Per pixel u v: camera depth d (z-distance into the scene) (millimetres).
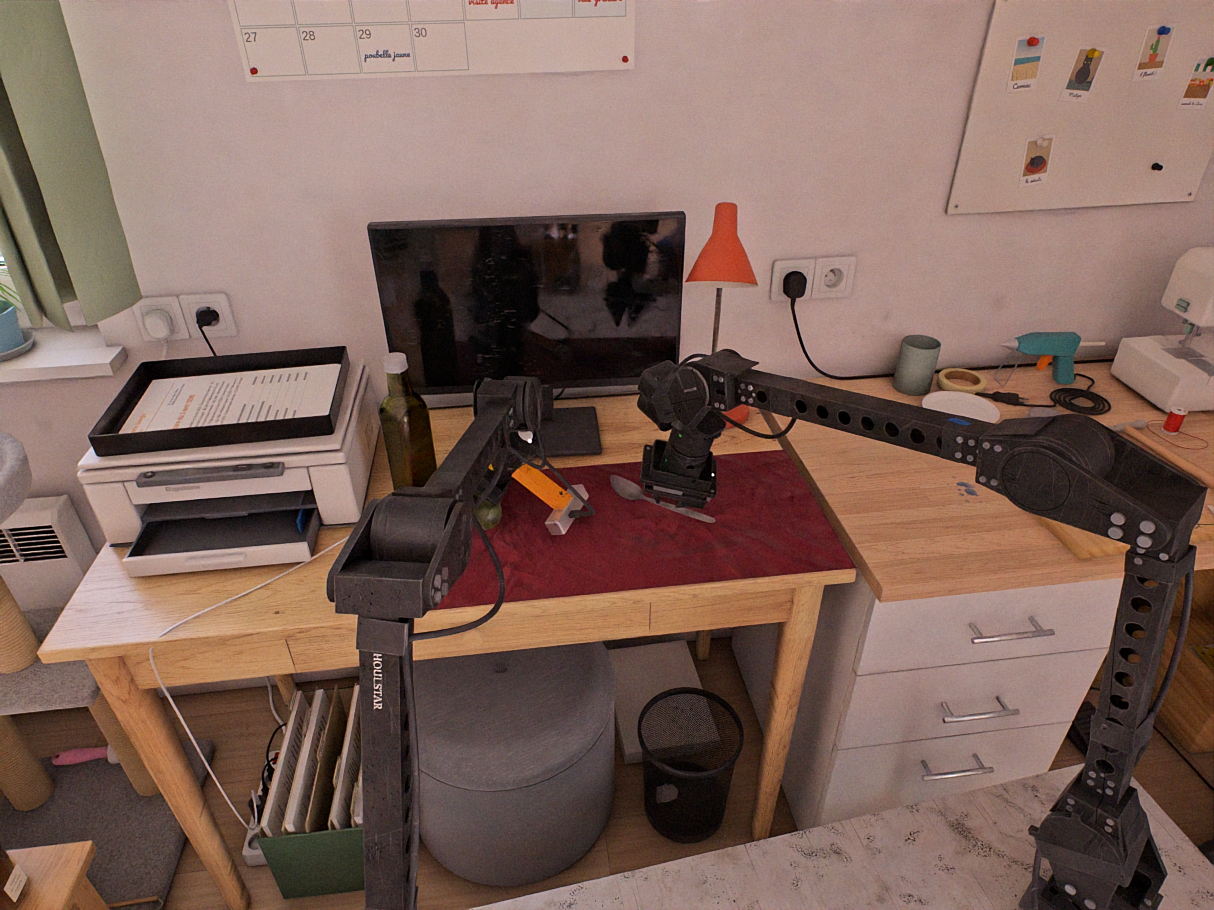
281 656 1103
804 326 1540
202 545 1147
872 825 942
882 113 1334
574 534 1177
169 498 1128
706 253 1202
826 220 1426
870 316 1547
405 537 650
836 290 1496
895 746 1329
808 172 1373
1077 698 1320
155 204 1267
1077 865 767
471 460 807
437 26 1176
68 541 1494
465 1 1163
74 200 1065
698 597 1091
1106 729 715
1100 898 762
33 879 1063
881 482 1281
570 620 1131
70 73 1038
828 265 1466
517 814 1337
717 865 904
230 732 1772
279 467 1103
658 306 1292
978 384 1521
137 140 1213
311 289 1375
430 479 759
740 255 1195
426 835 1484
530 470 1146
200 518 1202
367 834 620
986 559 1118
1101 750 729
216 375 1291
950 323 1579
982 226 1471
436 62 1203
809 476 1310
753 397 896
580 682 1403
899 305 1541
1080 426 660
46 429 1457
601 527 1190
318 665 1122
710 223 1401
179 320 1367
